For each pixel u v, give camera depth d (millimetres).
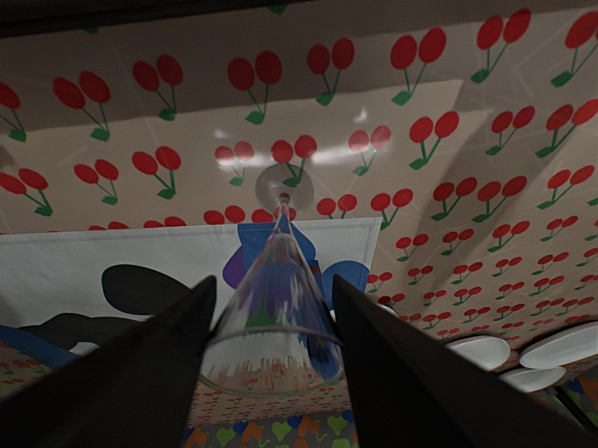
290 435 621
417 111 171
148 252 239
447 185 212
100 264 245
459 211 233
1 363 365
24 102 152
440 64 153
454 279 304
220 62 145
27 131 163
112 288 271
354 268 276
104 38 135
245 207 213
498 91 166
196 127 168
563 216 246
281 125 171
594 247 281
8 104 152
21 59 139
